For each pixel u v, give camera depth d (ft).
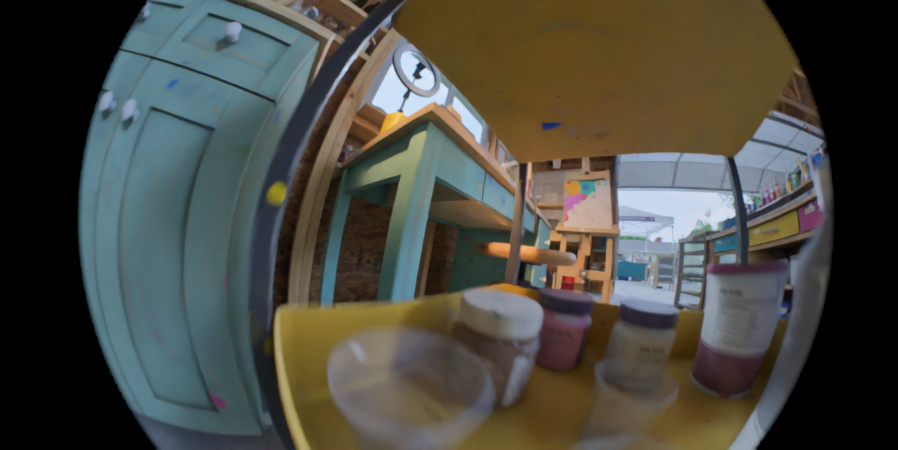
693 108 0.245
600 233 3.791
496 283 1.748
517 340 0.342
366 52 2.245
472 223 2.892
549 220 6.282
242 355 0.477
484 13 0.285
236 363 0.356
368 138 2.520
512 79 0.485
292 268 1.574
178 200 0.224
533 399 0.333
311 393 0.217
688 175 5.537
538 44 0.339
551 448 0.165
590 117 0.540
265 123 0.542
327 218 2.274
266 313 0.164
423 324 0.486
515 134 0.777
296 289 1.589
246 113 0.436
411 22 0.324
